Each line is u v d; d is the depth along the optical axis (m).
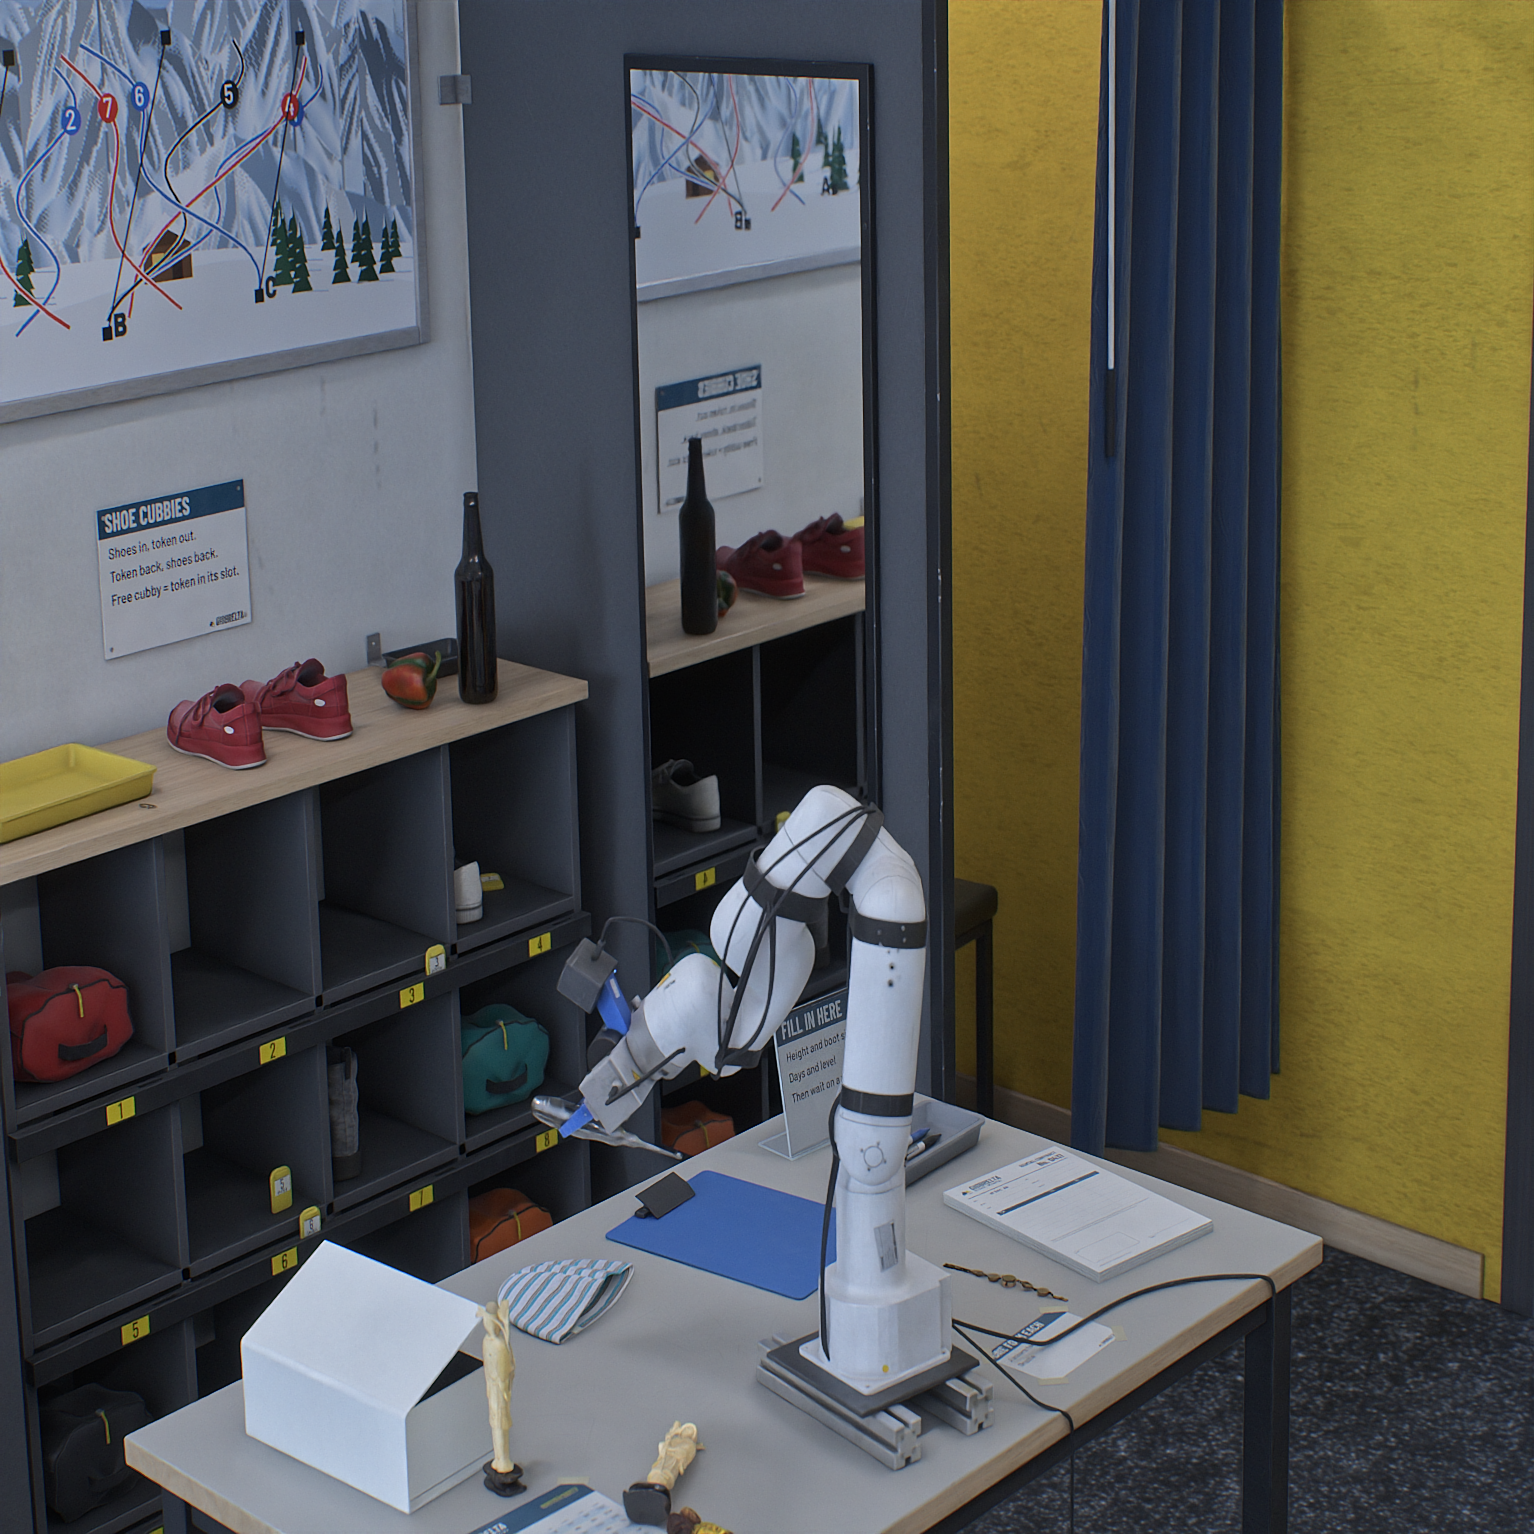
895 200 4.526
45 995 4.413
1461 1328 5.311
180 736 4.740
